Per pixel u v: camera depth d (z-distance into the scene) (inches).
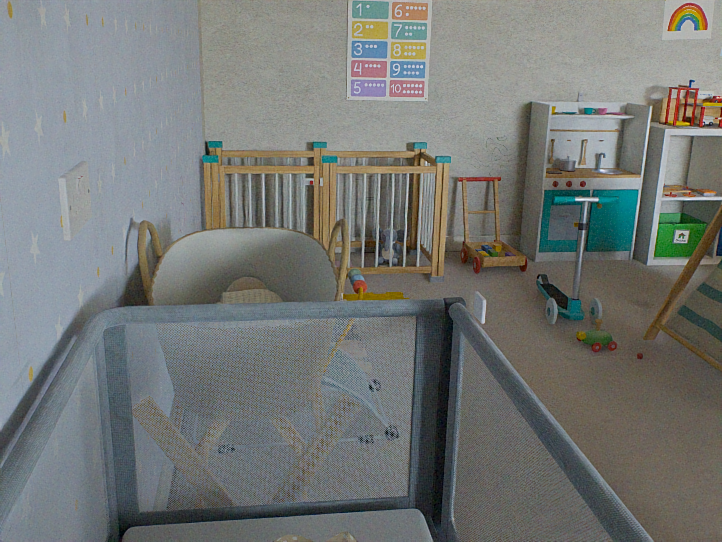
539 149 165.32
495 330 127.99
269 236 75.87
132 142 63.07
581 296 146.71
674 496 81.50
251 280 68.63
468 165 172.03
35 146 34.82
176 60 101.82
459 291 147.89
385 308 44.34
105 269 50.63
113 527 44.48
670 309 124.27
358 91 163.51
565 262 169.80
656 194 164.19
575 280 129.39
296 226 170.39
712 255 170.76
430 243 160.70
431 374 46.31
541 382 108.51
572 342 123.59
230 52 157.68
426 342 45.64
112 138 54.07
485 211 170.13
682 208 182.85
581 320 133.72
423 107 166.78
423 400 46.75
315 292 69.56
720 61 173.52
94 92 48.16
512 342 122.96
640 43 169.62
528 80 168.40
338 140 166.19
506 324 130.89
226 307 43.12
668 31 169.70
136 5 66.74
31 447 27.99
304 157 166.16
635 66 170.99
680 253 170.98
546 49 166.98
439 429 47.24
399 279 154.51
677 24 169.53
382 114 165.93
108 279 51.61
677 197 165.18
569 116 166.86
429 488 48.66
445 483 47.51
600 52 168.91
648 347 122.29
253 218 168.46
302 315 43.71
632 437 93.71
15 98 32.00
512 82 168.01
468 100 167.77
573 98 171.07
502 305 140.48
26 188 33.32
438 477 48.20
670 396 105.11
